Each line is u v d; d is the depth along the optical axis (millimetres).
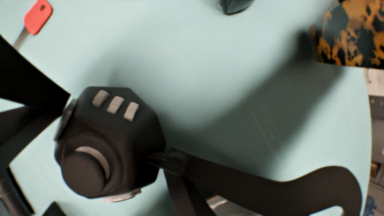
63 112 51
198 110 98
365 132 164
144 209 98
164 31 88
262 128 111
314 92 121
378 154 1058
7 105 66
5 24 56
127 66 86
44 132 77
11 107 67
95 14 77
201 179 54
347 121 142
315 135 127
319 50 91
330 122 132
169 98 94
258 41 102
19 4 57
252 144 110
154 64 89
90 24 77
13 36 61
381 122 1068
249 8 98
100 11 77
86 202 88
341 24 55
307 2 110
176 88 94
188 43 92
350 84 137
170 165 58
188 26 91
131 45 85
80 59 78
